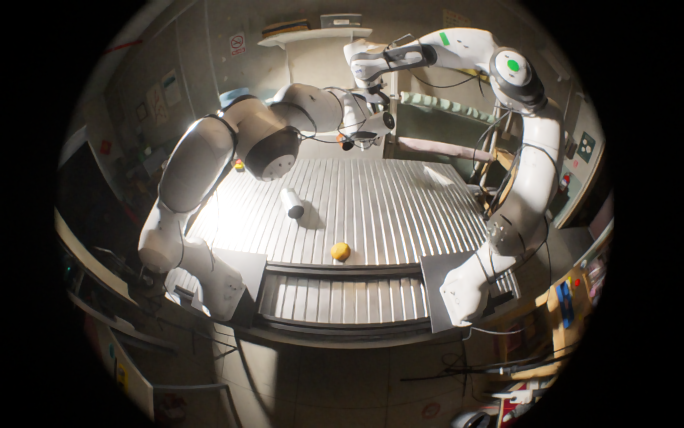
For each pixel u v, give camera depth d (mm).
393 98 1127
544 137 116
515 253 195
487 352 622
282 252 672
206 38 701
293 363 820
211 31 660
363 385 690
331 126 367
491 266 290
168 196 208
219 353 786
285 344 922
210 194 1849
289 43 906
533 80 75
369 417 489
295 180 1018
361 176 1015
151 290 1027
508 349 522
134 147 1423
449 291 447
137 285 986
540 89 76
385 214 793
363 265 576
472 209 780
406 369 734
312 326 433
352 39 870
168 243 236
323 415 520
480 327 804
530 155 161
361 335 407
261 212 839
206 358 722
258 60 995
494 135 1116
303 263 591
